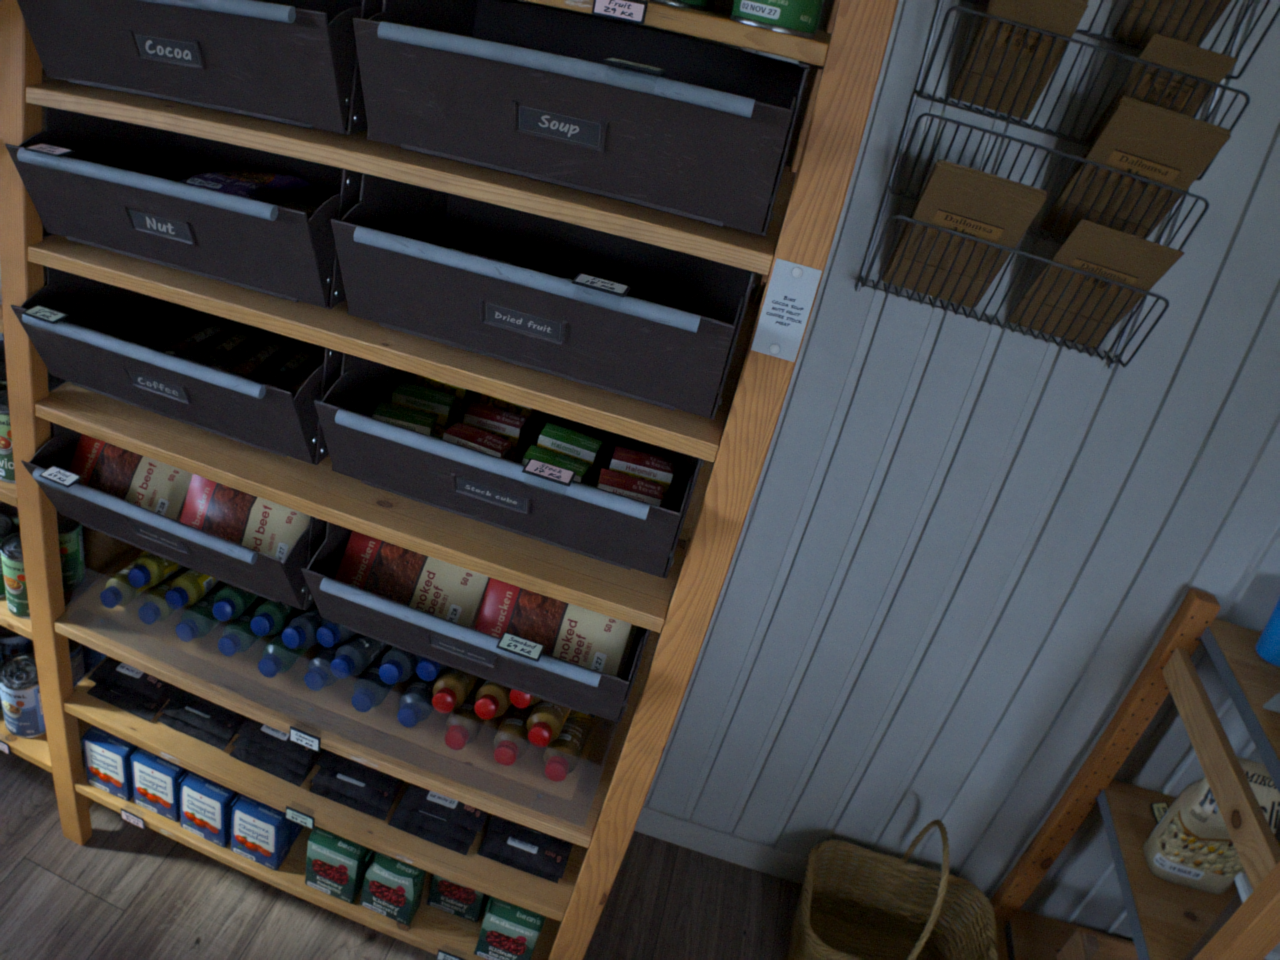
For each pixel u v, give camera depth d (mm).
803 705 1570
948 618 1424
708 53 1009
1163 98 992
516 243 1168
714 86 1021
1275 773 985
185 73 910
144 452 1124
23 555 1276
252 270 979
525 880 1257
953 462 1329
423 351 970
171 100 946
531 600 1091
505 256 1179
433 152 881
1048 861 1484
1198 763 1372
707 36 750
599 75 734
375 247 879
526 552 1053
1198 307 1137
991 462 1309
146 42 892
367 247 883
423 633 1068
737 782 1678
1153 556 1276
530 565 1033
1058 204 1106
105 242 1038
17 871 1474
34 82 990
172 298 1022
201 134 932
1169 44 927
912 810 1584
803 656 1541
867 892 1621
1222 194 1069
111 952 1385
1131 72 982
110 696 1409
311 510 1074
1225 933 931
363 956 1469
